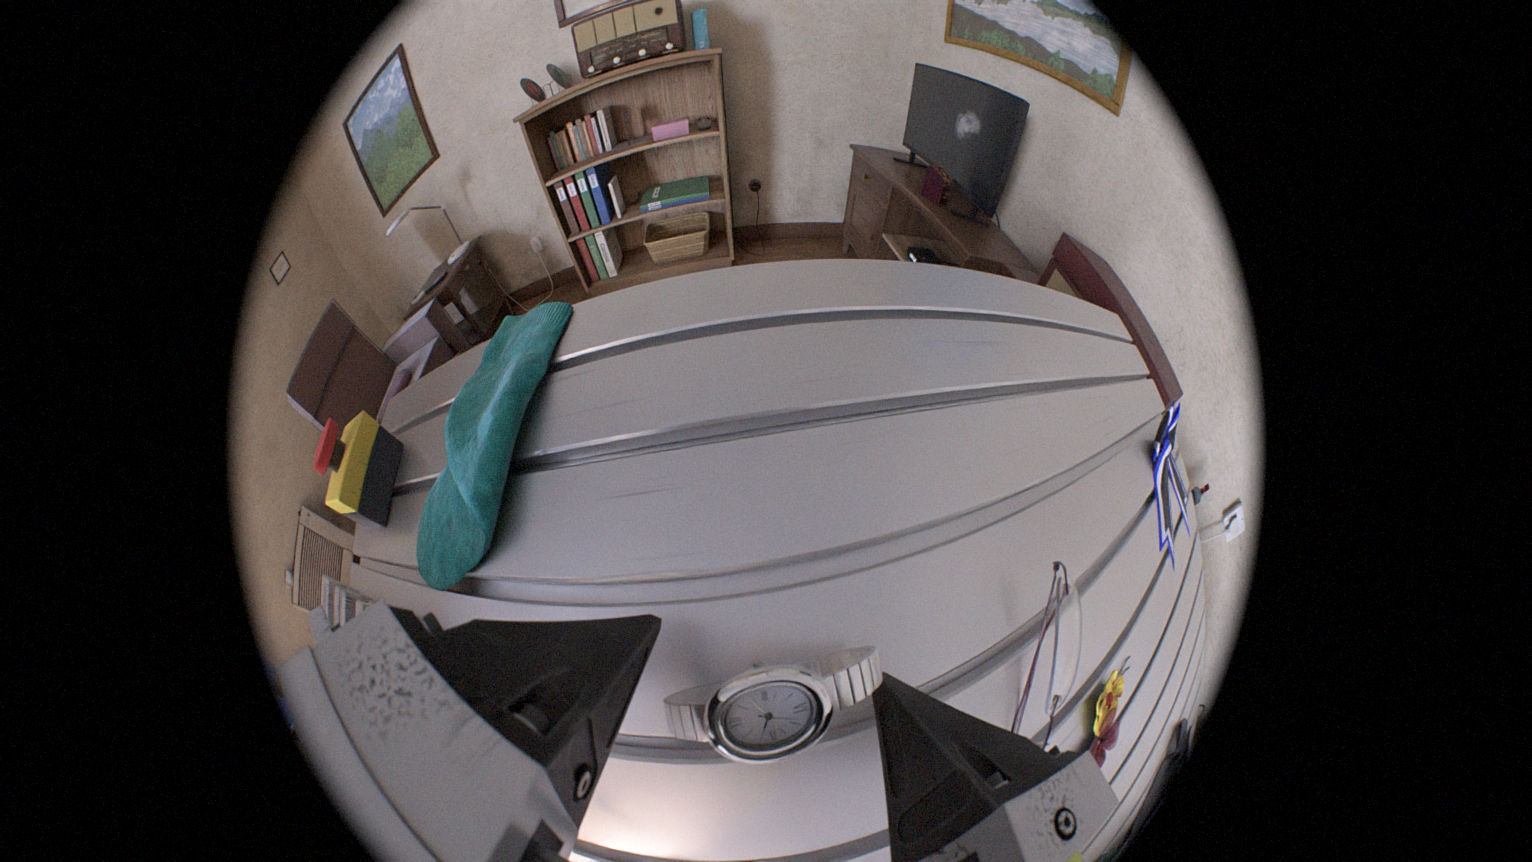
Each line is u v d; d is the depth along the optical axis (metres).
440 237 0.998
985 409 0.131
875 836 0.060
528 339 0.156
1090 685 0.059
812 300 0.165
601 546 0.113
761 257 1.596
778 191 1.425
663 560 0.110
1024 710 0.064
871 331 0.154
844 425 0.130
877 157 0.986
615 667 0.051
